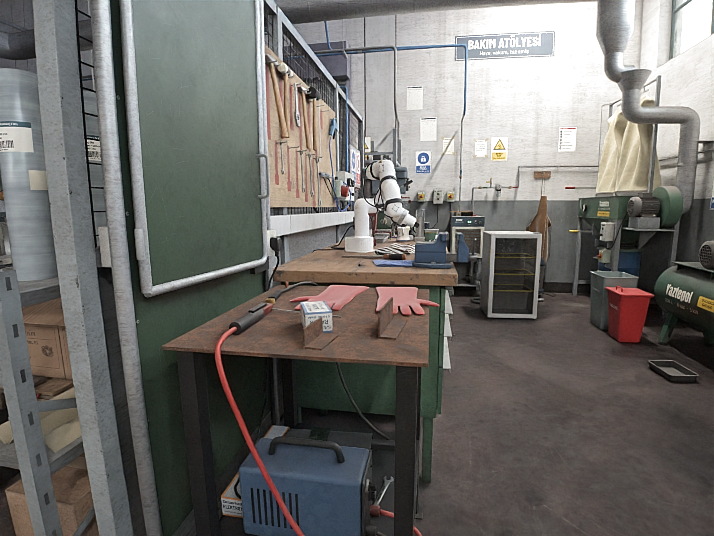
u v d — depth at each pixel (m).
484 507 1.459
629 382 2.479
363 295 1.259
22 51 4.339
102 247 0.796
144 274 0.781
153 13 0.770
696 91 3.521
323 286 1.408
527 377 2.594
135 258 0.792
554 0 3.392
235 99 1.060
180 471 0.948
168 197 0.841
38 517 0.841
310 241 2.334
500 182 5.056
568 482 1.579
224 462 1.163
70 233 0.735
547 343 3.236
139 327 0.807
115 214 0.725
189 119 0.891
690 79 3.605
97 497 0.835
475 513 1.430
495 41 4.793
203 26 0.917
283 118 1.577
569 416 2.093
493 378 2.589
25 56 4.408
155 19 0.776
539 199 5.004
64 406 0.907
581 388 2.416
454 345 3.223
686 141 3.358
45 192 0.949
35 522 0.846
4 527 1.329
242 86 1.088
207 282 1.060
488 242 3.983
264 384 1.451
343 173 2.783
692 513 1.375
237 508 1.020
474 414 2.139
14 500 0.989
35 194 0.926
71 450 0.922
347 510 0.891
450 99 5.002
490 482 1.596
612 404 2.206
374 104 5.179
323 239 2.619
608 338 3.329
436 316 1.484
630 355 2.934
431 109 5.063
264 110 1.370
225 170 1.033
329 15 3.731
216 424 1.116
